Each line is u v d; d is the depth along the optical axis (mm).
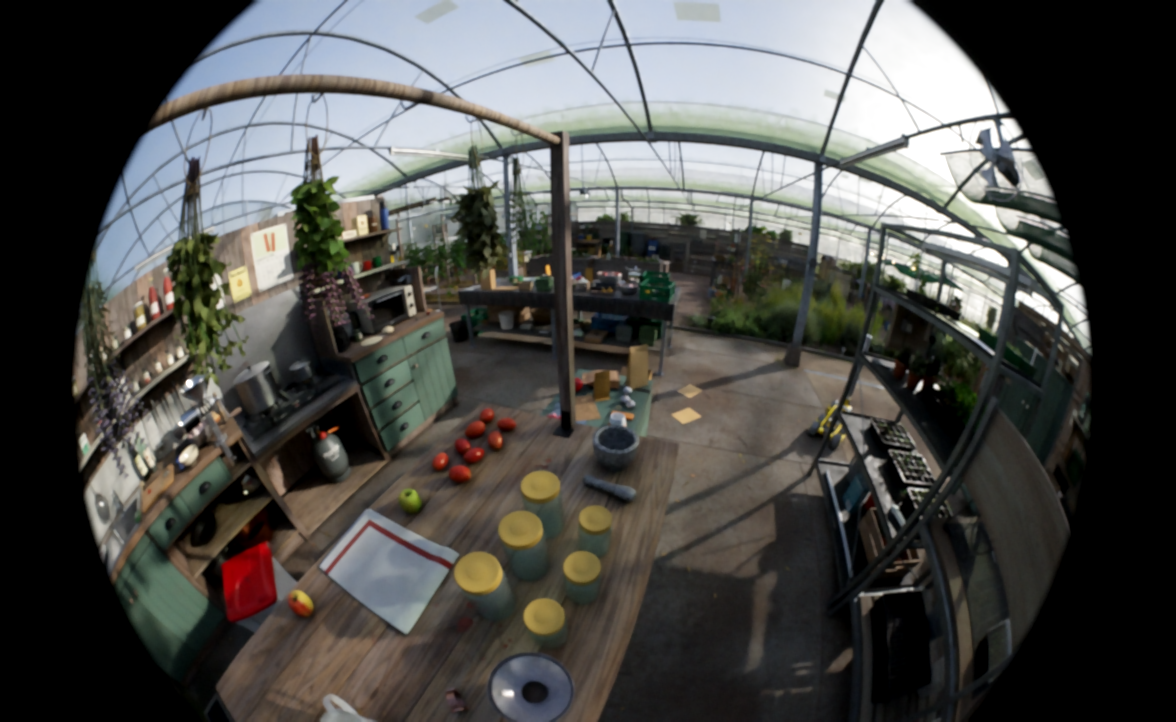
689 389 3035
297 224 236
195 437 728
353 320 2033
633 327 3586
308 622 393
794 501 1730
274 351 1493
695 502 1827
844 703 536
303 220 234
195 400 678
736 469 2052
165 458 609
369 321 1955
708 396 2916
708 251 9634
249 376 1104
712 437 2380
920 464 1024
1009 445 258
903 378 1125
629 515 755
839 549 1194
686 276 8895
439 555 622
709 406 2765
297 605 384
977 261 464
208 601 508
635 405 1783
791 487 1840
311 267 255
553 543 686
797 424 2462
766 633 1030
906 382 1086
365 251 2074
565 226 754
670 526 1684
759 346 4064
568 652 456
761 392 2965
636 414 1706
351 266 1887
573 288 3369
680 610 1227
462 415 2698
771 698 726
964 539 438
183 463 591
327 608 444
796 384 3103
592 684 397
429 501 781
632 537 696
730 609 1188
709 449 2258
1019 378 271
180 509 519
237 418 1236
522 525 559
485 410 1096
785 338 4384
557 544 683
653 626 1168
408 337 2129
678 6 997
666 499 795
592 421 1657
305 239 236
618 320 3607
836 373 3350
